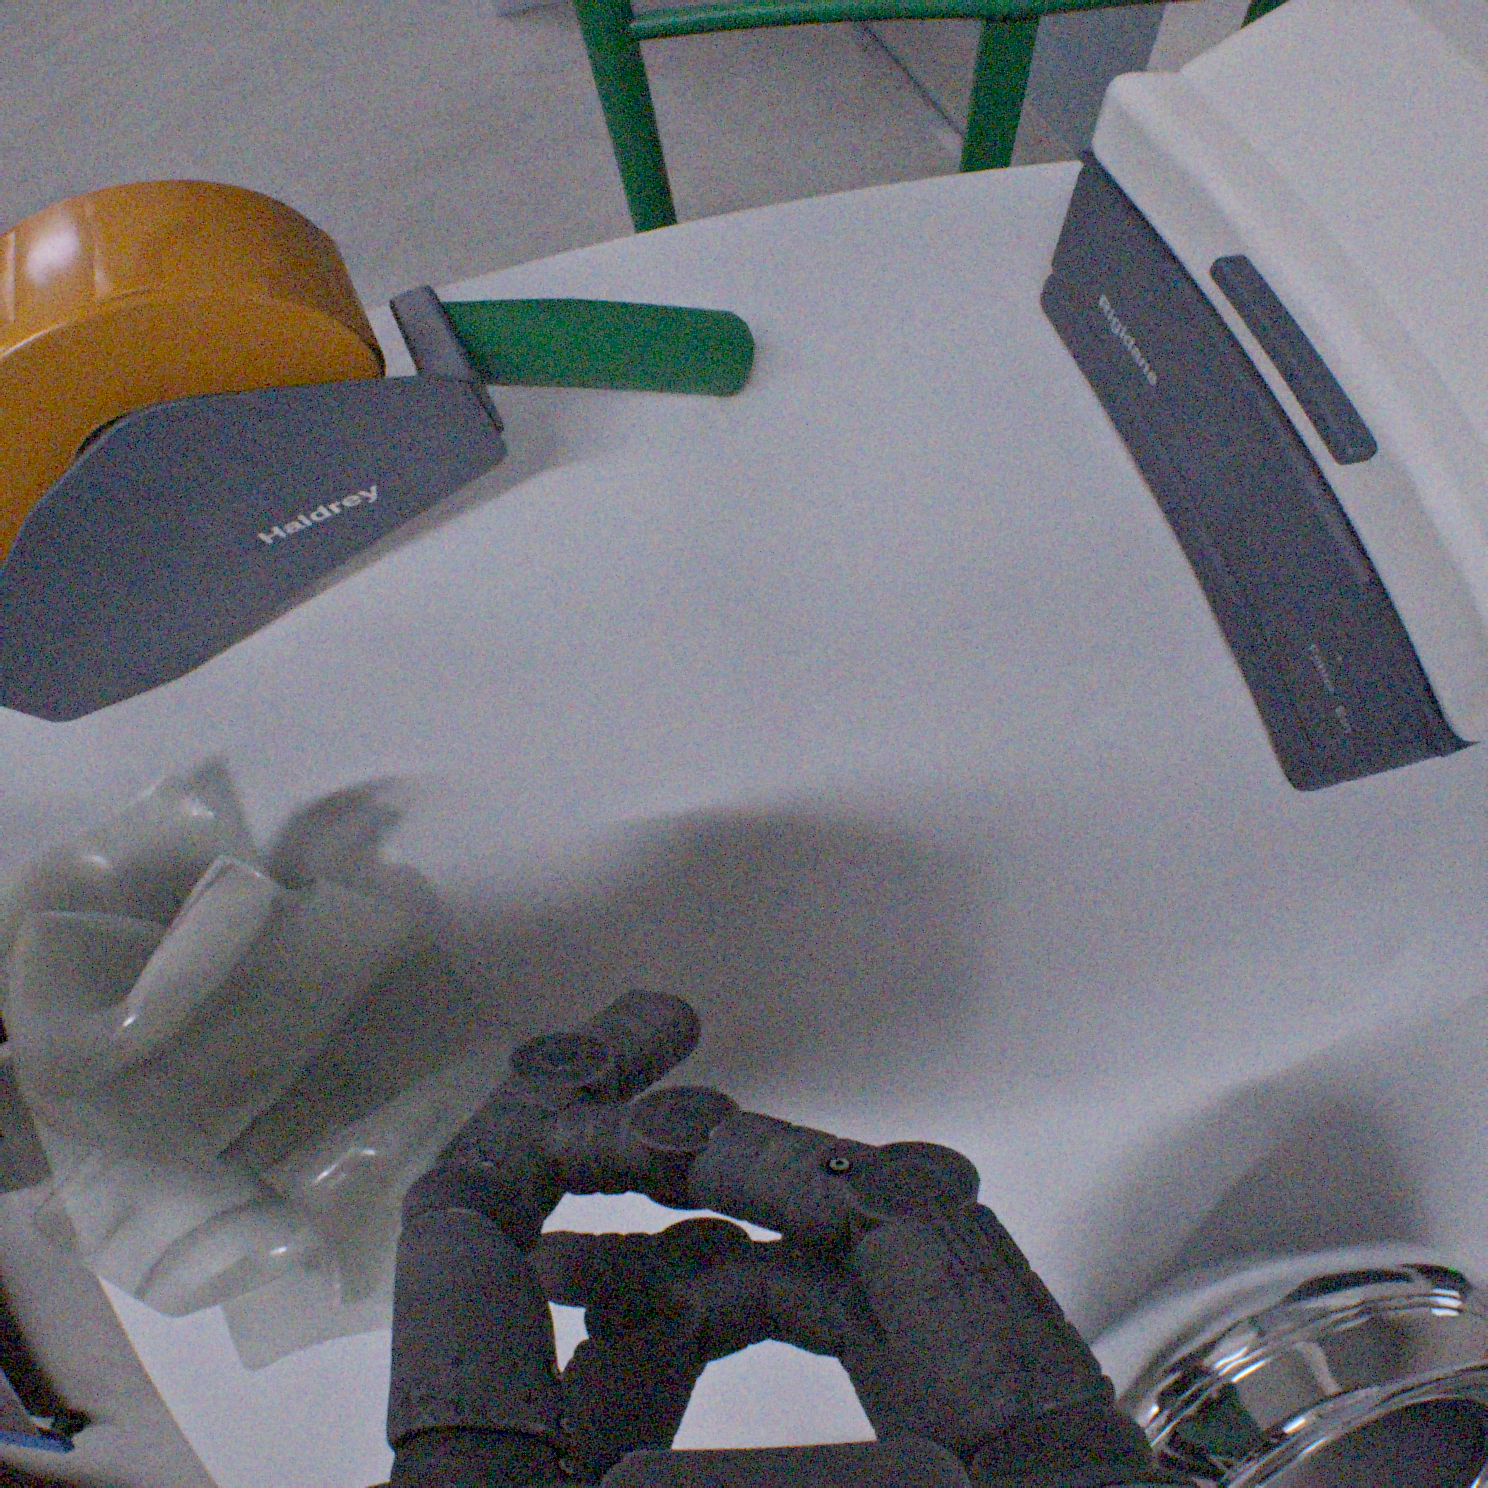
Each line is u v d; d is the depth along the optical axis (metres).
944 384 0.308
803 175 1.368
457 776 0.288
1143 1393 0.157
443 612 0.300
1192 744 0.275
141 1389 0.978
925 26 1.248
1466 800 0.264
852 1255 0.118
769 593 0.295
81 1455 0.938
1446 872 0.259
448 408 0.223
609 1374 0.117
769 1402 0.234
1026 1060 0.257
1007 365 0.309
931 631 0.289
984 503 0.297
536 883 0.279
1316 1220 0.236
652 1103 0.139
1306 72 0.167
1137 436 0.281
